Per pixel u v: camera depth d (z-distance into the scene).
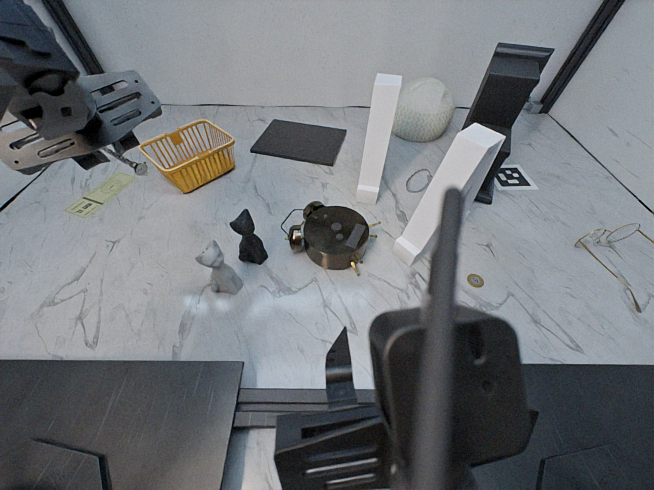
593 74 0.704
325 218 0.485
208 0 0.655
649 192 0.581
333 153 0.680
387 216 0.559
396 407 0.084
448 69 0.771
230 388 0.317
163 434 0.289
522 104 0.520
